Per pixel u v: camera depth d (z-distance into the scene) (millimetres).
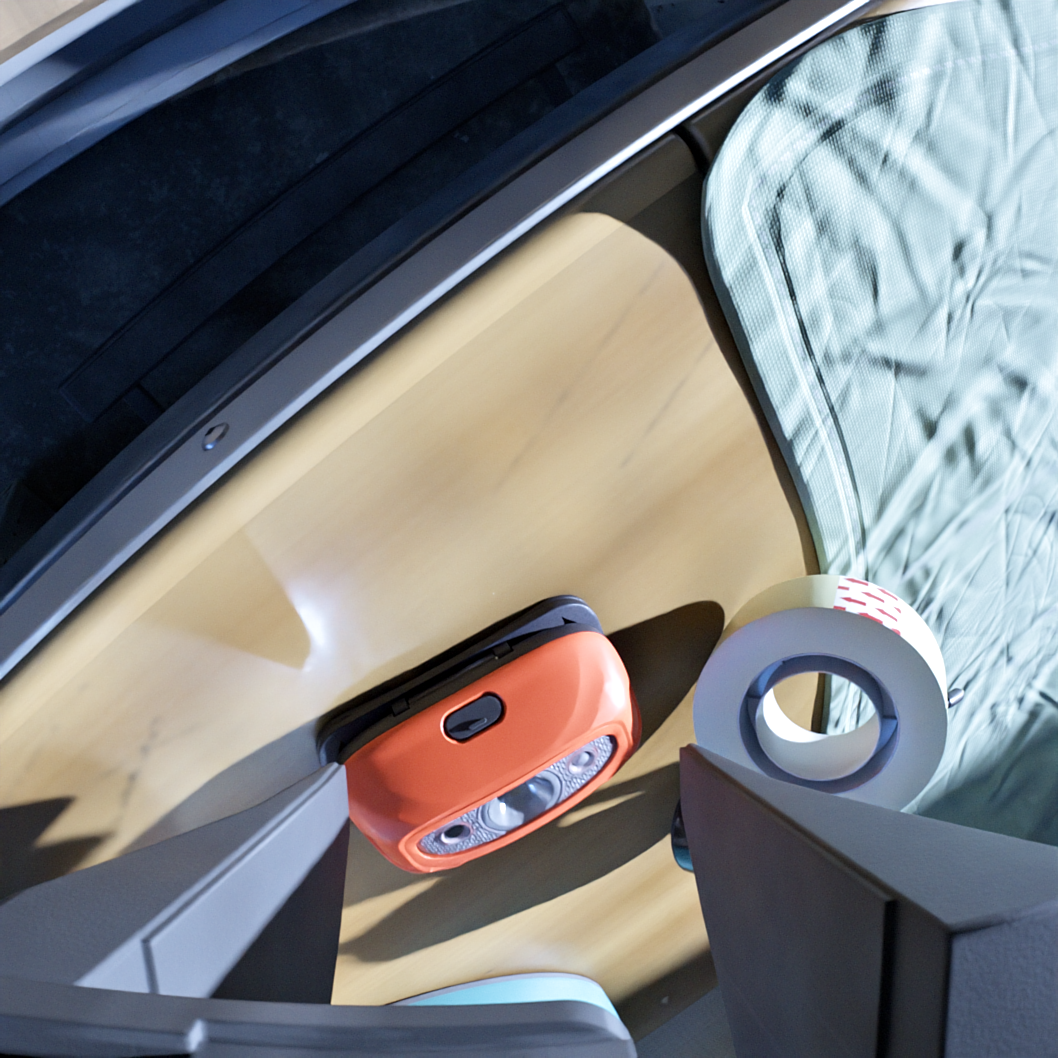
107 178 832
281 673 139
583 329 131
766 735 167
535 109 997
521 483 140
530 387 132
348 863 169
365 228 990
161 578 121
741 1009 92
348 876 171
